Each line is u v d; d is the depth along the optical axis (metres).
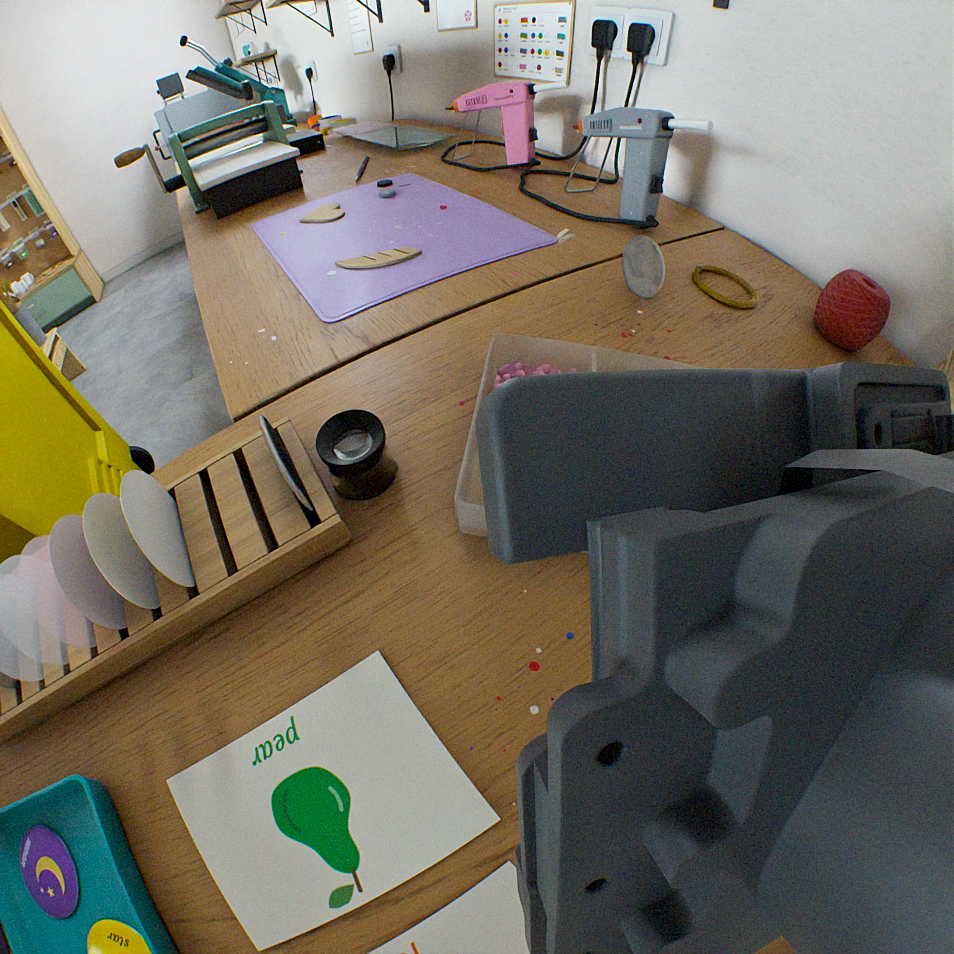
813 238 0.343
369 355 0.290
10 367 0.594
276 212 0.491
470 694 0.168
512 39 0.490
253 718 0.162
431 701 0.167
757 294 0.325
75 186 1.778
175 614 0.165
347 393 0.270
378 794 0.144
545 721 0.159
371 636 0.184
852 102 0.198
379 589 0.197
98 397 1.635
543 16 0.413
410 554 0.206
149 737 0.154
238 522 0.191
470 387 0.266
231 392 0.280
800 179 0.312
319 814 0.138
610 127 0.345
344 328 0.311
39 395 0.695
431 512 0.218
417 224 0.414
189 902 0.109
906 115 0.157
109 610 0.157
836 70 0.187
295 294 0.348
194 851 0.124
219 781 0.144
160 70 1.550
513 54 0.515
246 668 0.176
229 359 0.302
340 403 0.265
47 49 0.949
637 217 0.392
